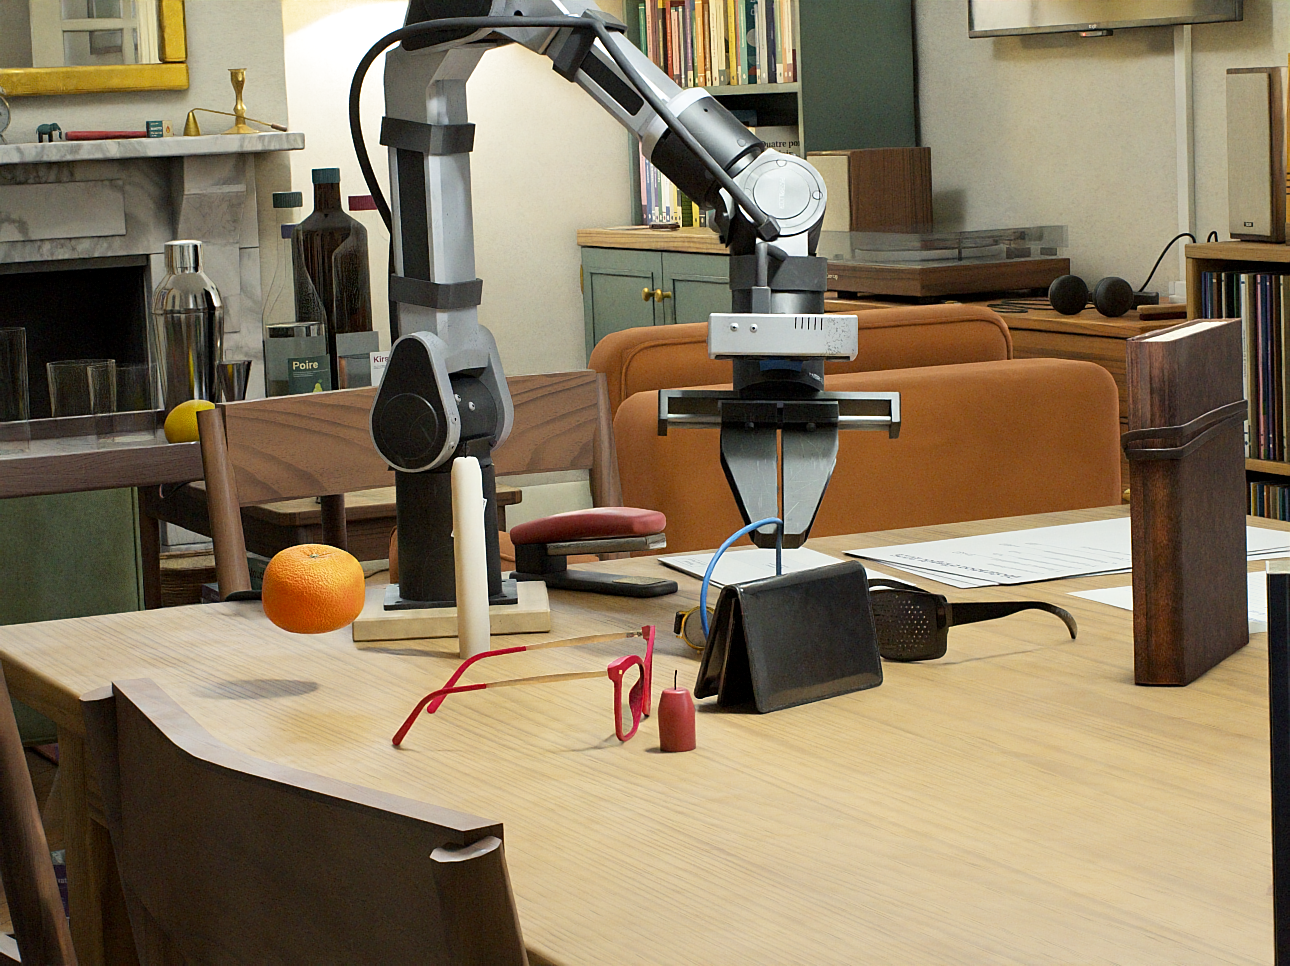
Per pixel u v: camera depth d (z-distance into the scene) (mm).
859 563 1915
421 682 1989
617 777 1688
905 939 1345
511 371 7907
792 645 1861
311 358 3565
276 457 2677
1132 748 1705
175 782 1236
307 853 1143
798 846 1517
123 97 7053
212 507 2642
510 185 7863
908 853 1494
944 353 3752
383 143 2158
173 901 1262
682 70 7704
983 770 1667
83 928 2234
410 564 2184
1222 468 1938
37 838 1690
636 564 2447
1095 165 6615
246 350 7170
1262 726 1747
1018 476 3599
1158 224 6429
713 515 3447
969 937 1344
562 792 1657
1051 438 3615
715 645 1863
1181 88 6287
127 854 1368
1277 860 1132
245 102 7170
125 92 7054
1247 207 5613
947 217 7171
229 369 3687
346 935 1128
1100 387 3644
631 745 1769
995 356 3788
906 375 3589
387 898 1104
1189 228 6308
